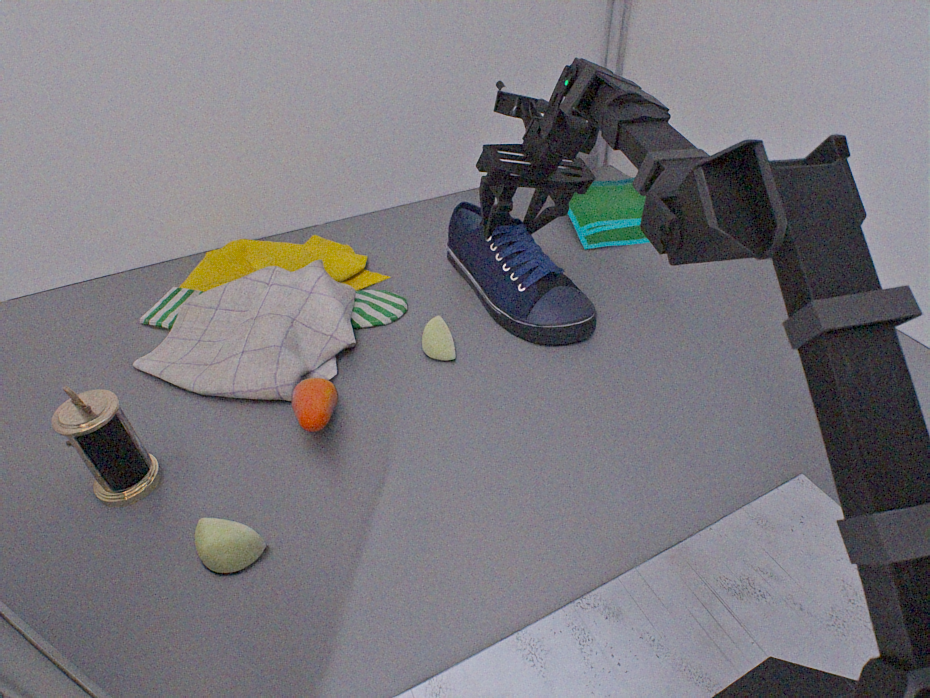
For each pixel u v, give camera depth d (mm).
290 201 876
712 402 597
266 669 397
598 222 869
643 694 374
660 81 914
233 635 416
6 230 719
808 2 663
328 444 560
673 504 500
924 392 602
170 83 713
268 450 555
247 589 444
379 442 561
